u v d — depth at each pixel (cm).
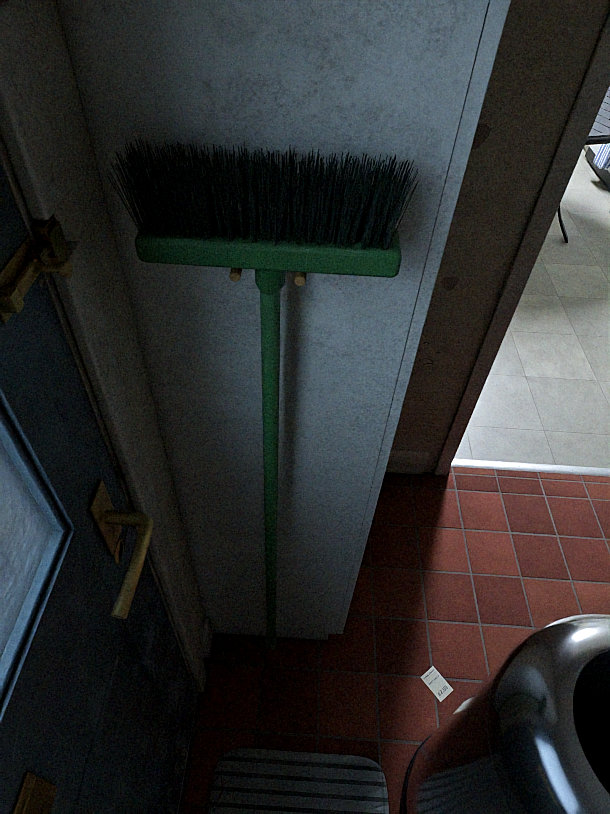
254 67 48.4
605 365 237.1
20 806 48.0
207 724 137.7
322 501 100.0
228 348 73.3
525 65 100.3
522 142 110.1
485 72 47.9
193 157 51.4
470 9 44.6
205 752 133.6
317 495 98.7
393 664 149.1
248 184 50.4
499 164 113.5
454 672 148.3
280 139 52.8
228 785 128.9
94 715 65.9
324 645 151.8
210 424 85.3
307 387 78.0
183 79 49.4
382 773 131.6
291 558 117.3
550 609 161.5
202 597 135.1
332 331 70.1
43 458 48.3
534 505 186.2
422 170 54.3
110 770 75.0
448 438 177.5
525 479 193.6
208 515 105.8
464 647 153.0
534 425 211.4
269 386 70.0
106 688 69.6
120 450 65.6
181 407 82.7
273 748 134.7
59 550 54.3
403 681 146.3
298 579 124.8
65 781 58.4
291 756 133.3
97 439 60.8
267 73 48.7
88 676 63.0
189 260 54.8
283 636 152.1
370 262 53.9
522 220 122.3
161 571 89.8
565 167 111.8
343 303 66.8
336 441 86.8
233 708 140.3
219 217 52.6
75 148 50.8
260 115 51.3
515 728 71.0
